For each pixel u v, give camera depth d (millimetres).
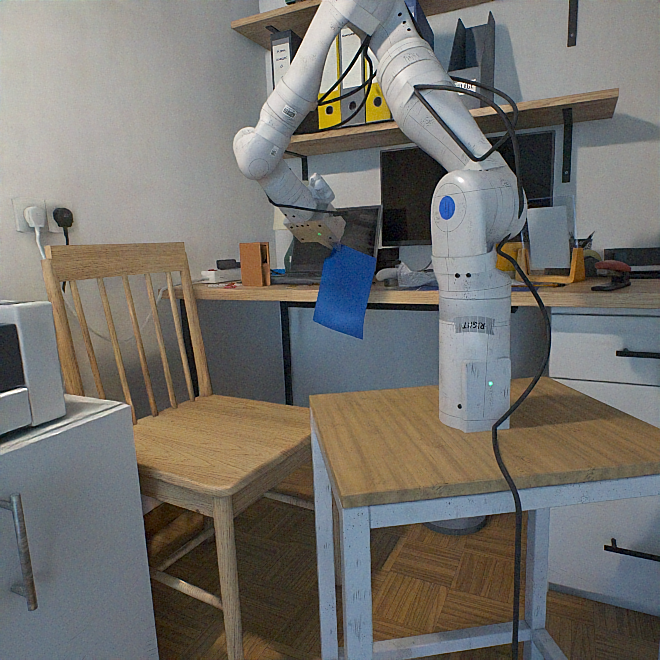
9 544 687
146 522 1499
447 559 1357
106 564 834
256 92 1930
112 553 844
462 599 1205
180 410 1270
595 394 1077
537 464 546
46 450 730
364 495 501
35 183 1163
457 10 1642
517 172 601
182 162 1588
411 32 762
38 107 1161
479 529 1485
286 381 2093
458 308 629
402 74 692
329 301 1233
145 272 1252
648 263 1498
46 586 739
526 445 596
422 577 1289
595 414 689
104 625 836
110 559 841
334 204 1951
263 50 1960
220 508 871
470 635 927
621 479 543
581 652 1040
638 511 1079
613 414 686
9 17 1095
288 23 1691
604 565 1130
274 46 1629
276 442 1042
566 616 1139
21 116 1127
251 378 1980
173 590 1276
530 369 1735
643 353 987
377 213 1574
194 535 1516
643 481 547
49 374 769
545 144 1464
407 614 1164
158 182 1501
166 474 923
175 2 1533
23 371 736
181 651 1083
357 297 1178
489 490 520
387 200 1692
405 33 763
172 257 1313
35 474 716
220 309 1789
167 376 1276
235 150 929
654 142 1471
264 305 2041
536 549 907
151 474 947
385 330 1948
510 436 625
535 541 905
